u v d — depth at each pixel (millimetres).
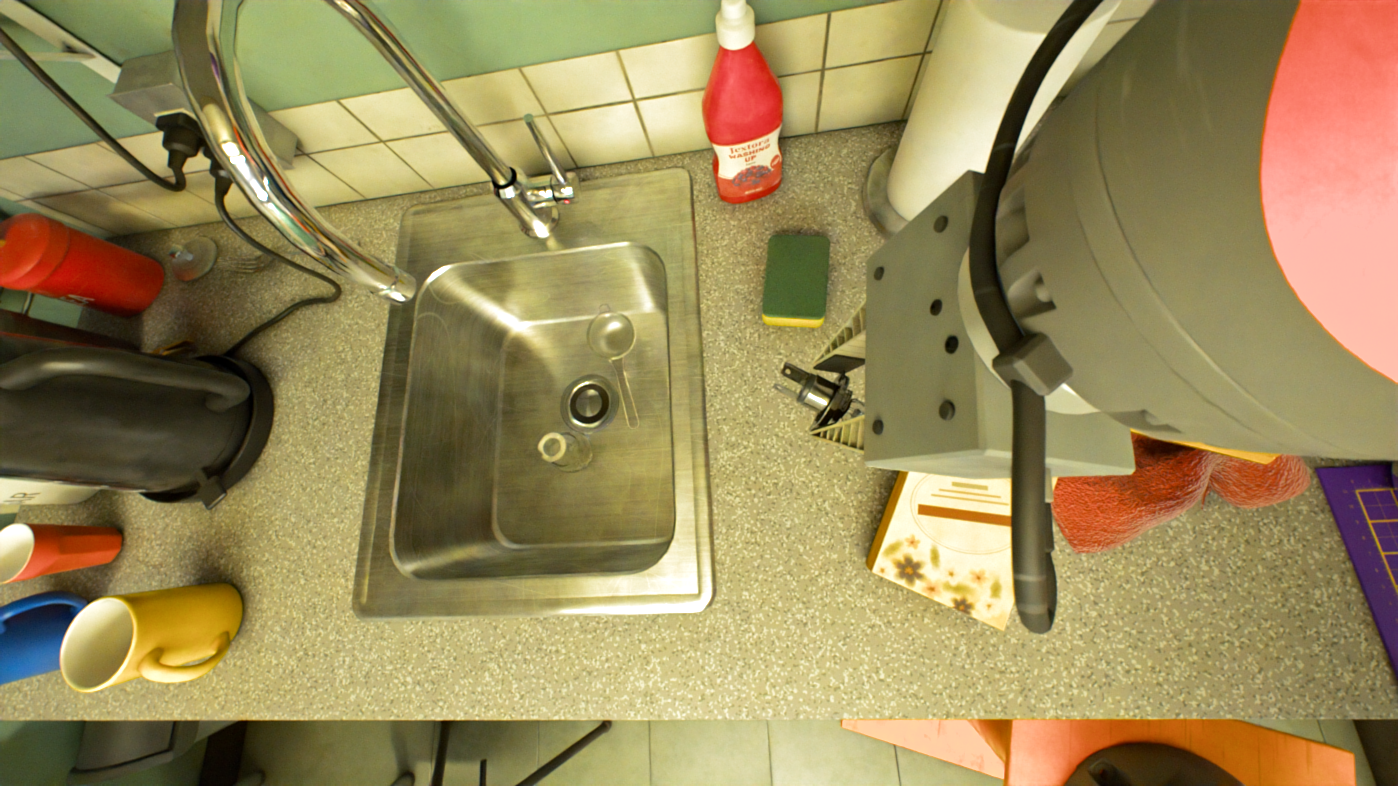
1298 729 1062
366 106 504
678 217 572
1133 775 503
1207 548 414
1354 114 56
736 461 490
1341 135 57
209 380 480
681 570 468
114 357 414
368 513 529
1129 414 112
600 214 589
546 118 533
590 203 595
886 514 427
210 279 654
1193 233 75
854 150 564
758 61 401
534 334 753
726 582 462
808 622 443
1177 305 81
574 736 1262
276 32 425
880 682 423
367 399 571
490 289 660
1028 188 108
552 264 608
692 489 487
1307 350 70
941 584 398
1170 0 84
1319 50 58
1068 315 101
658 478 667
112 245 624
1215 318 77
